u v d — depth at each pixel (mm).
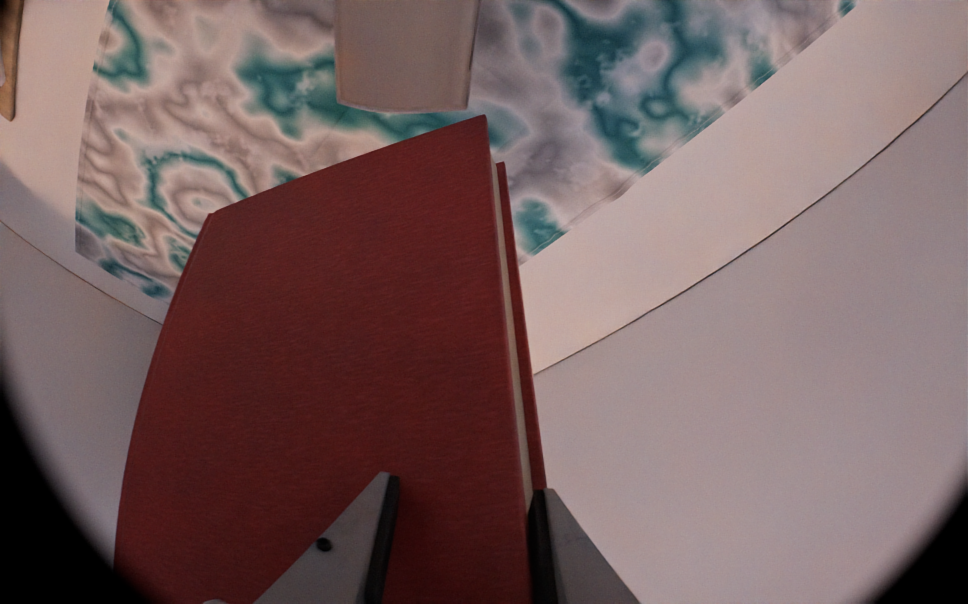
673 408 428
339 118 312
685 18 276
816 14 270
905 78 304
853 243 357
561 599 58
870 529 220
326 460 97
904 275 303
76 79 255
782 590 243
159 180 334
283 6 253
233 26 256
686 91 315
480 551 75
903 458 232
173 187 341
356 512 71
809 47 289
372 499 76
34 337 335
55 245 384
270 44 269
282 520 87
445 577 72
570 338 533
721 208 400
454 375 107
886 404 268
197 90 283
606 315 505
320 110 307
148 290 442
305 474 95
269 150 326
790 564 254
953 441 202
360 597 53
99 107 276
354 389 111
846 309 337
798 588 233
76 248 388
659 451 414
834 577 216
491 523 79
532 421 116
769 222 419
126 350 437
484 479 86
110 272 419
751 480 329
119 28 237
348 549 61
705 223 412
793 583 240
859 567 205
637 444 436
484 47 286
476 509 82
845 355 320
